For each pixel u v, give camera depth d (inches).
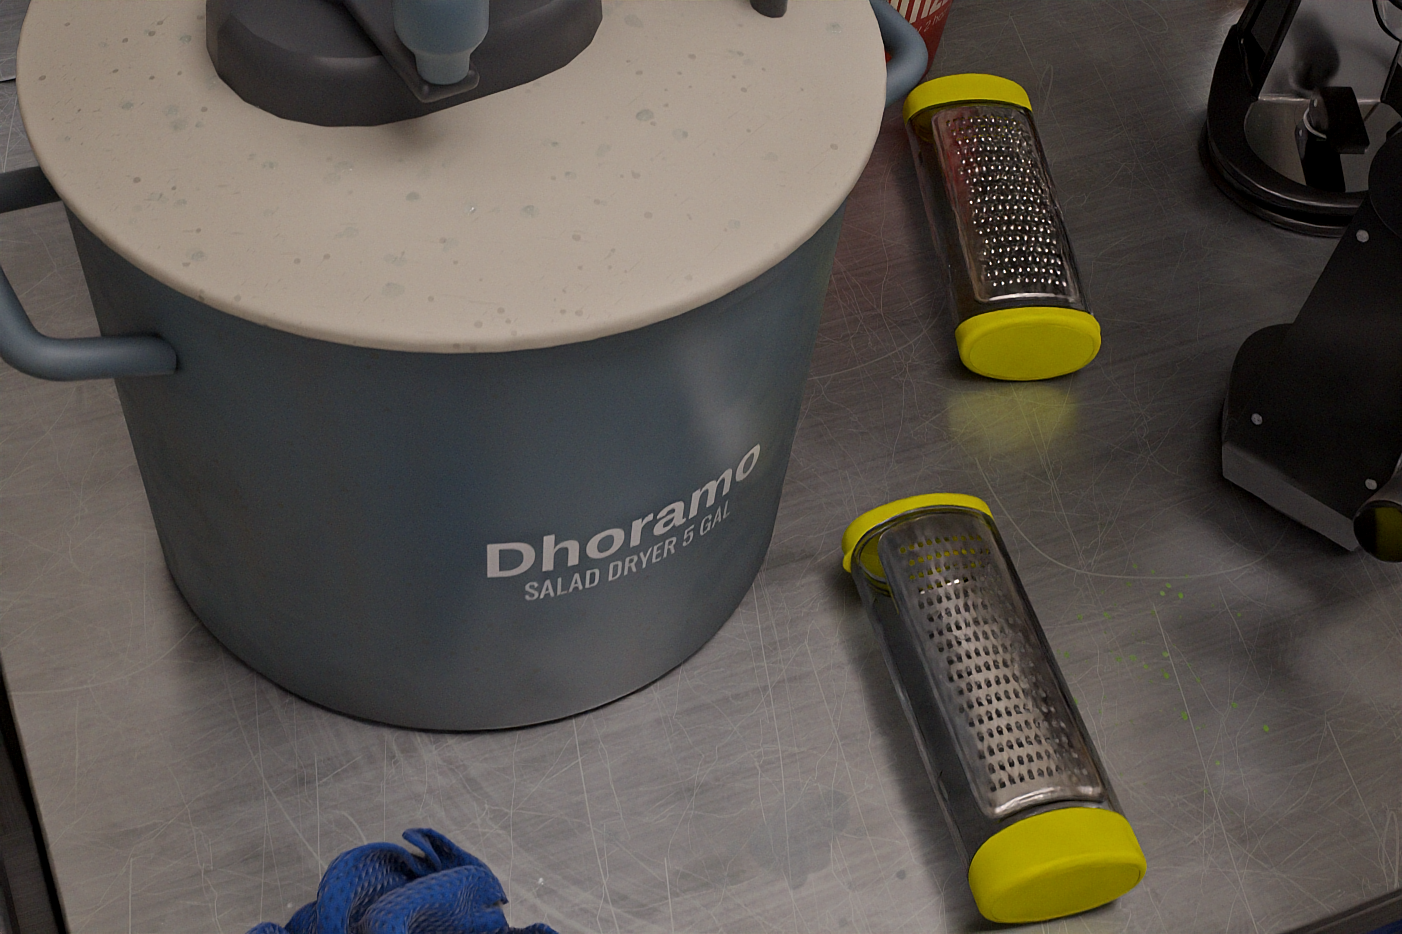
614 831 34.63
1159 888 34.60
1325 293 36.87
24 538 37.92
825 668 37.18
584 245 28.24
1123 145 47.71
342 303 27.44
